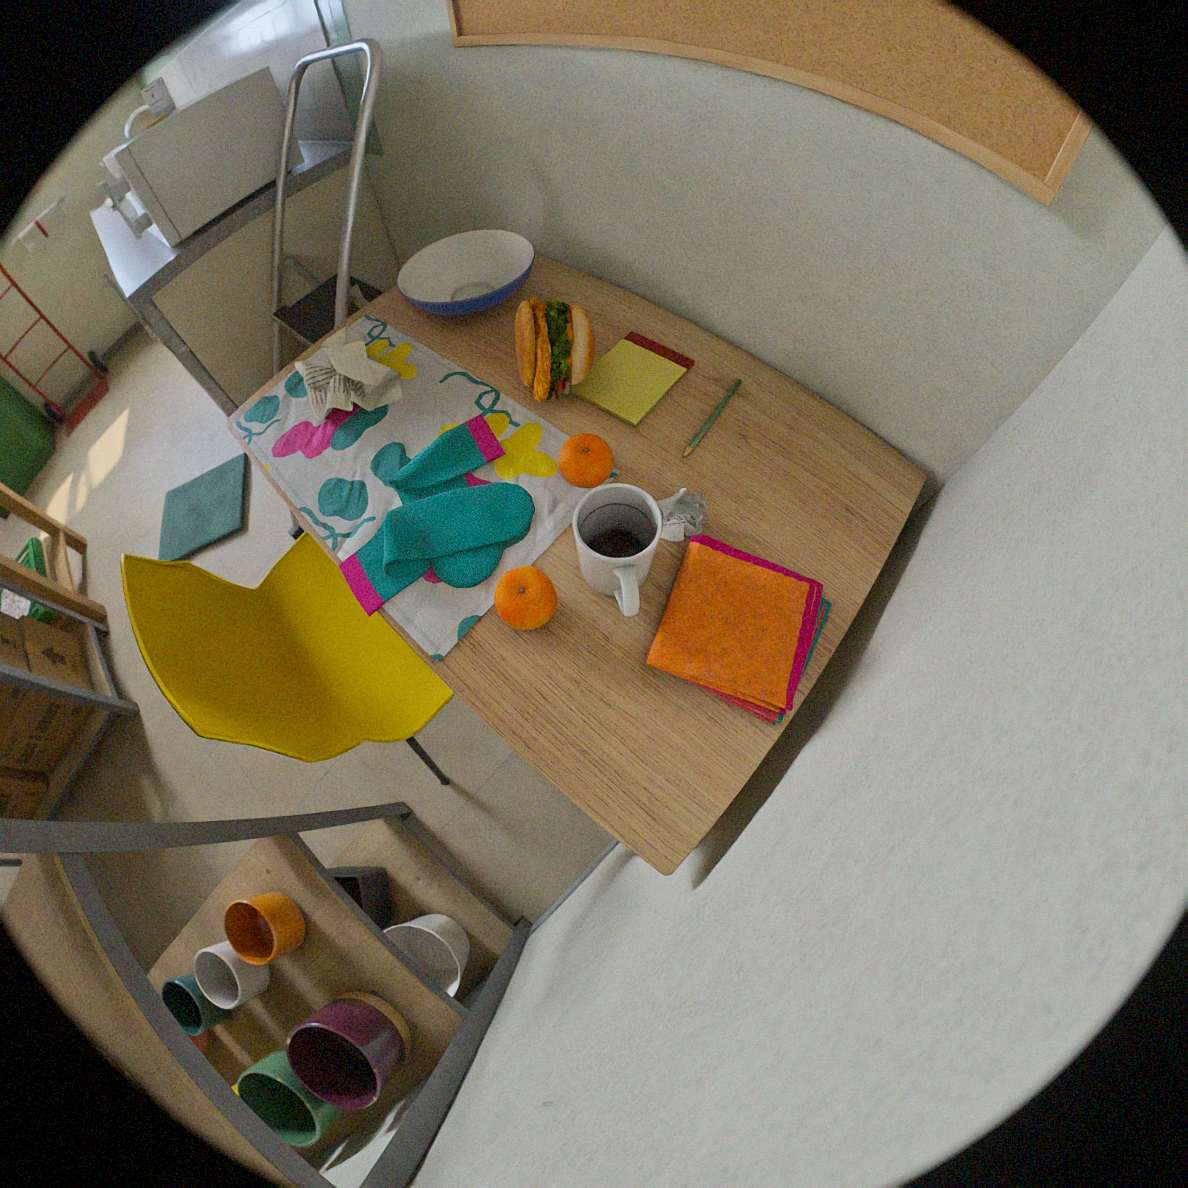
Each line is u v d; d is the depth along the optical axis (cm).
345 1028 37.7
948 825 16.6
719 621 46.4
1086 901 7.3
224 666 55.1
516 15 33.9
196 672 48.2
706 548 48.9
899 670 34.6
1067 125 14.4
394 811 98.7
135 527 143.5
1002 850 12.4
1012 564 25.5
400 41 44.7
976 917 11.1
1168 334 13.4
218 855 100.2
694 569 48.1
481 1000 55.0
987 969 8.9
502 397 59.9
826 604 47.7
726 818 48.6
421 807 108.1
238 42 53.2
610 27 31.5
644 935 39.5
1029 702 16.4
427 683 73.9
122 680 119.7
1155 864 5.7
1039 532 23.7
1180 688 7.9
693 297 62.6
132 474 154.8
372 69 40.9
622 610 44.1
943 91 19.9
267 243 75.8
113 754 109.5
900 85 22.0
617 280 69.5
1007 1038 6.1
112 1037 14.6
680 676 44.7
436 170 70.4
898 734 27.6
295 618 78.3
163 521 141.3
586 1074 22.7
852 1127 7.4
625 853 82.1
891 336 45.7
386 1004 46.9
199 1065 16.8
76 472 160.3
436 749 113.6
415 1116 26.4
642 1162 11.5
